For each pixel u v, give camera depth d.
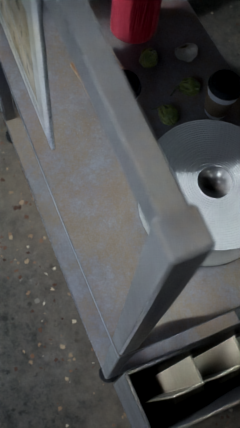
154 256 0.400
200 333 1.501
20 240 1.710
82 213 0.988
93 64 0.414
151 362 1.115
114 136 0.412
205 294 0.949
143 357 1.468
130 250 0.969
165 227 0.371
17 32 0.659
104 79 0.410
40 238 1.717
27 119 1.051
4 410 1.519
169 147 0.935
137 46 1.130
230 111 1.087
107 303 0.933
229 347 0.869
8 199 1.757
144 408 1.493
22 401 1.533
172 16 1.167
